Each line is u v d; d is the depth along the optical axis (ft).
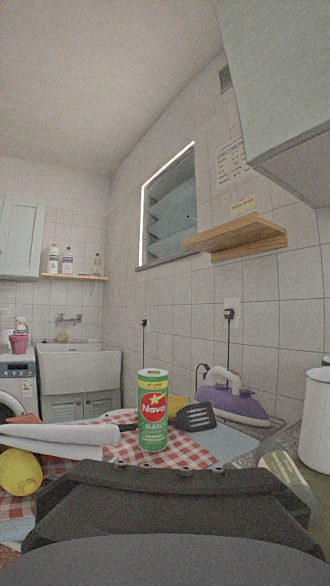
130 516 0.182
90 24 2.446
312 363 1.908
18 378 4.214
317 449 0.917
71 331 6.669
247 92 1.319
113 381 5.379
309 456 0.949
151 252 5.167
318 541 0.501
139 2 2.141
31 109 4.186
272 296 2.360
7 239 5.052
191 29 2.611
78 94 3.989
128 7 2.215
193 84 3.697
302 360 2.000
